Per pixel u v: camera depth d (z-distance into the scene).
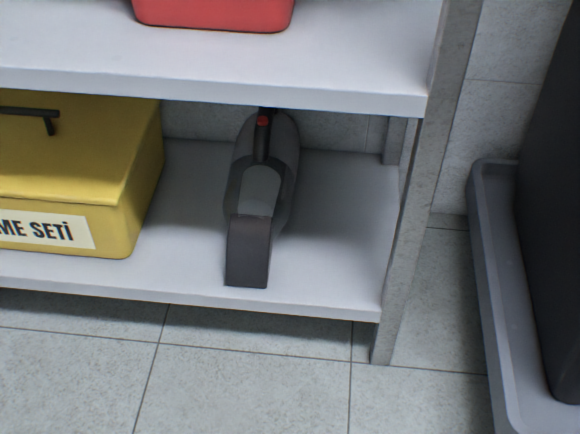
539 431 0.714
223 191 1.030
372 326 1.018
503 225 0.977
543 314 0.809
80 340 0.993
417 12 0.721
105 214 0.849
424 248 1.135
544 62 0.946
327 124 1.073
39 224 0.880
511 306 0.871
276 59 0.649
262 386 0.942
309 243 0.954
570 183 0.731
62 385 0.939
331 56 0.655
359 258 0.935
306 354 0.981
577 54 0.740
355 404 0.924
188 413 0.911
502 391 0.755
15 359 0.968
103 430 0.891
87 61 0.643
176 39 0.674
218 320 1.023
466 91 0.997
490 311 0.840
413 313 1.037
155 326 1.013
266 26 0.673
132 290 0.894
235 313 1.032
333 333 1.008
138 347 0.986
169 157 1.086
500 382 0.767
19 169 0.862
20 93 0.984
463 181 1.133
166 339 0.996
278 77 0.627
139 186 0.928
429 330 1.014
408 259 0.782
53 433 0.887
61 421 0.899
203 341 0.995
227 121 1.091
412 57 0.656
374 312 0.871
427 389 0.942
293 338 1.001
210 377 0.951
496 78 0.974
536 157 0.861
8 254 0.931
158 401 0.923
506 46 0.934
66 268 0.915
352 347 0.991
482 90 0.992
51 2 0.727
